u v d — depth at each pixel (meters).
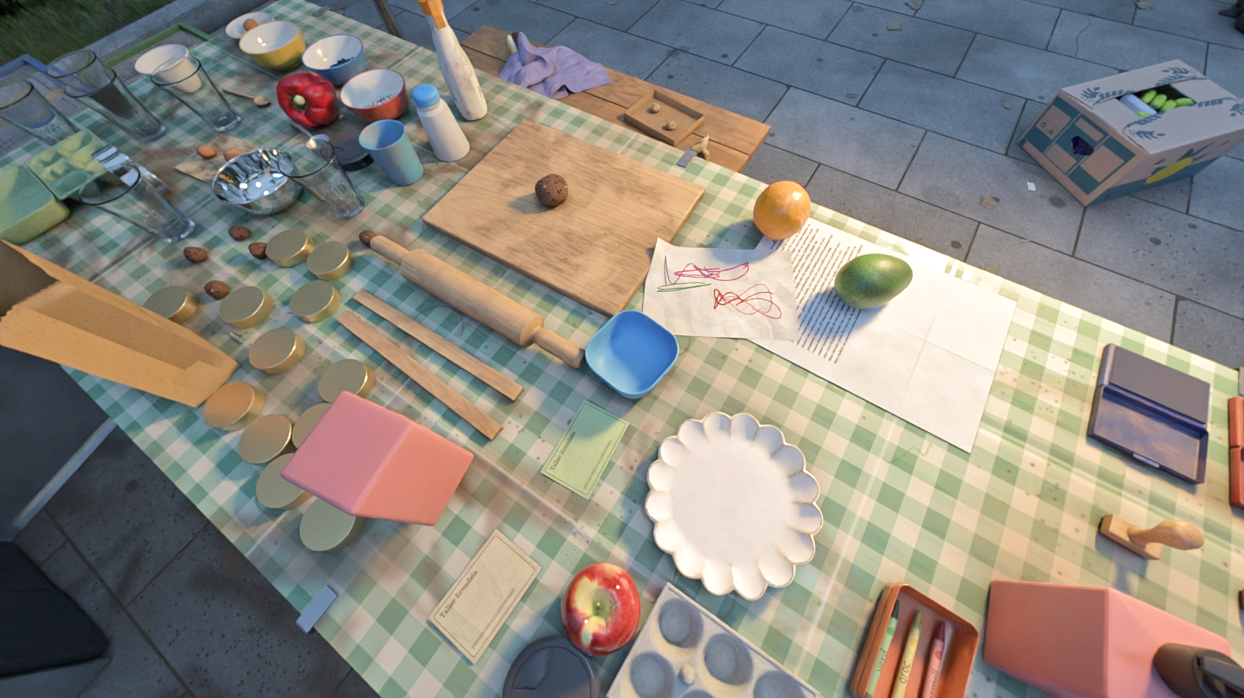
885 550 0.448
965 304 0.573
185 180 0.750
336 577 0.458
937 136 1.740
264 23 0.878
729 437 0.497
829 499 0.473
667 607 0.422
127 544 1.164
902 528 0.457
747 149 1.111
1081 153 1.524
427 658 0.423
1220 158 1.624
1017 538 0.448
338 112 0.818
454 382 0.555
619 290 0.589
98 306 0.434
